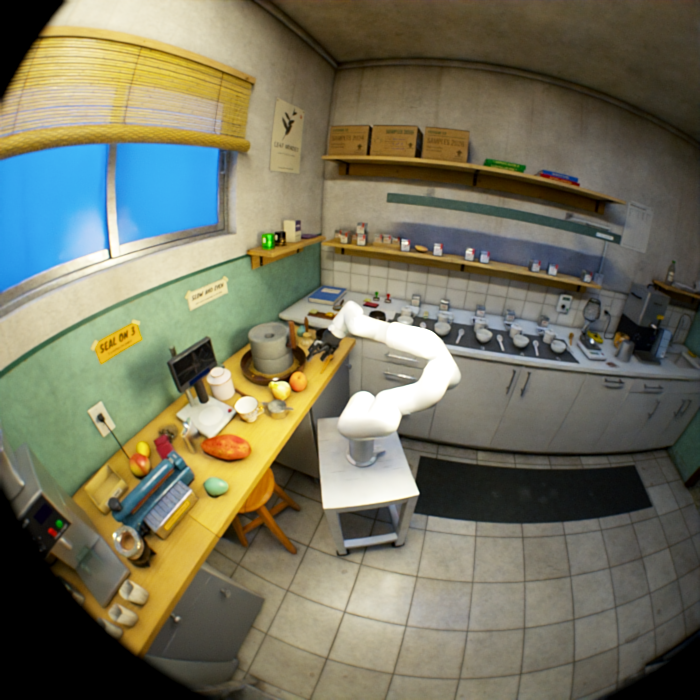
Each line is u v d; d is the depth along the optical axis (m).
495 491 1.395
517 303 1.853
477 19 0.858
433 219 1.786
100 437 0.400
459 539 1.084
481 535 1.102
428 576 0.867
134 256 0.618
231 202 1.052
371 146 1.494
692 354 1.395
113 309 0.516
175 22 0.345
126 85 0.319
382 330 0.977
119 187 0.499
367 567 0.895
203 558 0.324
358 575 0.843
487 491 1.398
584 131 1.357
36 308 0.213
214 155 0.904
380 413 0.694
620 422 1.392
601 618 0.389
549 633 0.426
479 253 1.686
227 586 0.387
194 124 0.733
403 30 1.050
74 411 0.316
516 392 1.455
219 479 0.531
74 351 0.354
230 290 1.121
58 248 0.314
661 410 1.296
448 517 1.224
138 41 0.256
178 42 0.416
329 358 1.283
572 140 1.403
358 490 0.768
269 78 0.965
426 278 1.926
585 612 0.474
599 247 1.599
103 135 0.313
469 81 1.410
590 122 1.321
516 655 0.349
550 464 1.576
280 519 1.064
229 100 0.778
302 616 0.555
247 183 1.088
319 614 0.589
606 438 1.457
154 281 0.686
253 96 0.920
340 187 1.828
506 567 0.886
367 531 1.106
